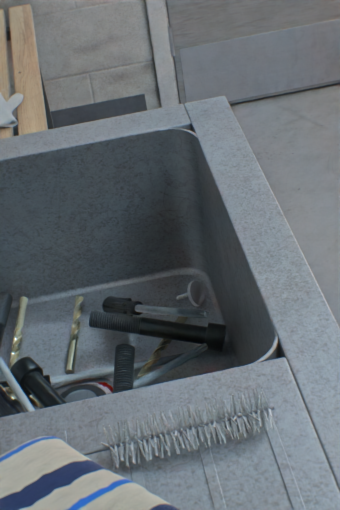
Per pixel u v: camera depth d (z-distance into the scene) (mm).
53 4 2678
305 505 624
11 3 2657
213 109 1084
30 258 1128
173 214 1127
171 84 2865
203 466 661
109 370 1028
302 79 2944
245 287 883
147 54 2810
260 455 664
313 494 631
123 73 2832
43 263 1135
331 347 743
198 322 1089
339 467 646
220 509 629
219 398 713
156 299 1133
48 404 966
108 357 1060
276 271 829
